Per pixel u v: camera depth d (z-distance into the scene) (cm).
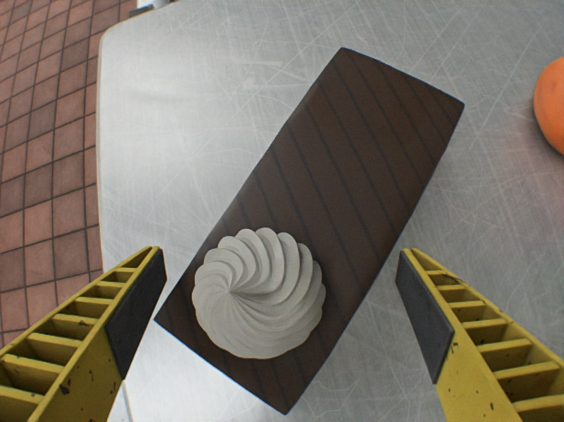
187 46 19.5
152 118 18.4
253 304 8.5
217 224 11.9
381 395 13.2
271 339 9.0
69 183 124.9
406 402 12.9
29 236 121.5
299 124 12.4
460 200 14.9
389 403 13.0
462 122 15.9
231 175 16.8
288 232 11.4
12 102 144.7
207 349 10.7
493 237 14.2
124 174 17.7
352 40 18.1
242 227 11.7
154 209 16.9
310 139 12.2
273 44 18.7
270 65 18.3
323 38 18.4
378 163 11.6
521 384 5.6
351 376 13.6
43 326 7.1
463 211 14.8
